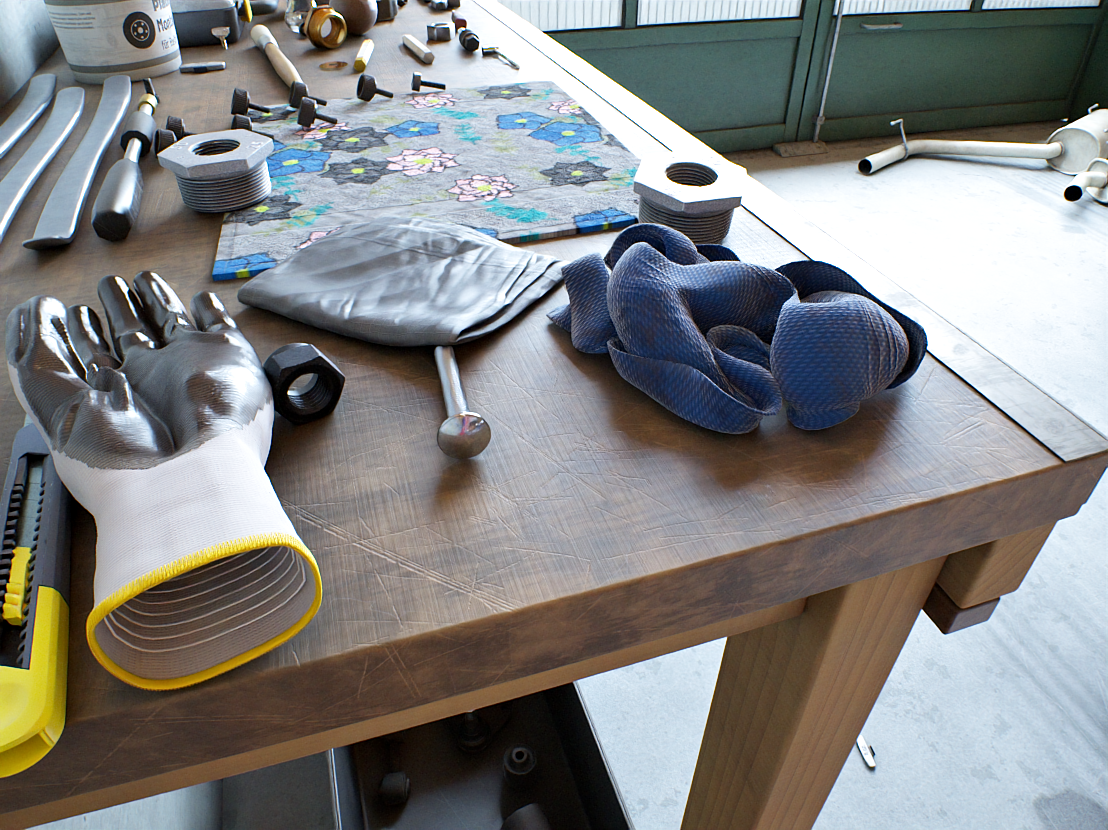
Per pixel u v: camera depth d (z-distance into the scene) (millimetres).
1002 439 320
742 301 348
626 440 320
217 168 476
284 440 320
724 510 288
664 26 2665
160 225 494
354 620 248
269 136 607
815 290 382
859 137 3181
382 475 303
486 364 365
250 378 292
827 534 281
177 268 445
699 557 269
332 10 882
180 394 273
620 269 348
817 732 442
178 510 227
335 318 378
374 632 244
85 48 757
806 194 2728
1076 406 1733
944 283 2202
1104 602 1288
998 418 332
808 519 284
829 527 281
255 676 231
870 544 295
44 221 482
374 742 1091
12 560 256
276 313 403
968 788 1037
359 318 375
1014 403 338
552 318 389
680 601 276
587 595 257
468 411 317
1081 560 1365
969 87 3219
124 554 216
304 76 792
